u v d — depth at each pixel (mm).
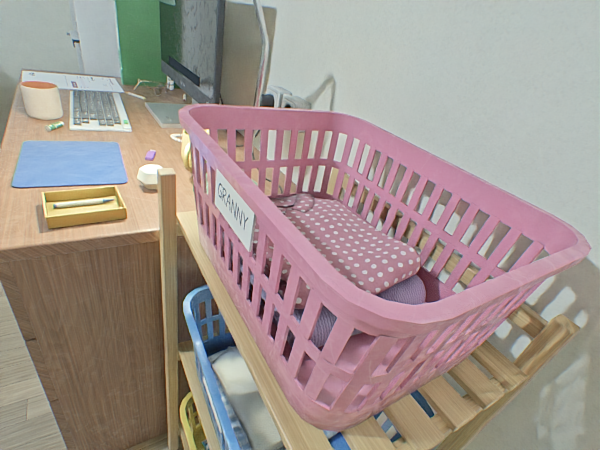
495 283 221
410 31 523
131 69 1297
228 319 390
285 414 310
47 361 642
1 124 2026
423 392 361
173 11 1020
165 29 1117
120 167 735
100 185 666
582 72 353
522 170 415
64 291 577
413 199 479
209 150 324
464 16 449
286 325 278
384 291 410
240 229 308
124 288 634
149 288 663
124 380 778
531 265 250
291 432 297
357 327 204
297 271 239
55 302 581
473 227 480
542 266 252
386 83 578
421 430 321
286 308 270
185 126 381
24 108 922
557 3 363
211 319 686
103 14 1279
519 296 307
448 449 525
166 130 987
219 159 308
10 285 529
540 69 385
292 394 302
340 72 673
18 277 525
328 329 354
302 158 567
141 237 575
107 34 1318
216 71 834
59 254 523
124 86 1295
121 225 572
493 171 445
